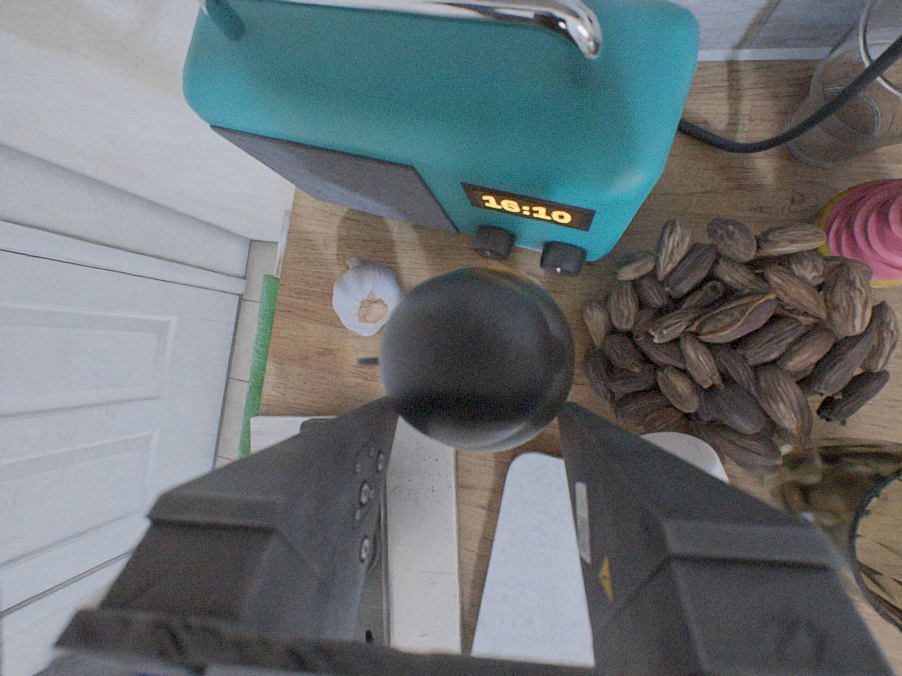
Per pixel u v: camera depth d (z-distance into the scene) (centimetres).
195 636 5.6
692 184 28.5
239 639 5.5
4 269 82.8
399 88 17.5
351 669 5.2
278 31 19.2
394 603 31.6
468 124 16.8
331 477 9.3
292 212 36.7
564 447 14.5
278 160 24.4
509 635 28.8
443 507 30.9
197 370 133.2
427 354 8.7
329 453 9.5
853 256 22.8
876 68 18.0
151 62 42.2
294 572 7.7
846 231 23.0
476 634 29.5
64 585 103.5
